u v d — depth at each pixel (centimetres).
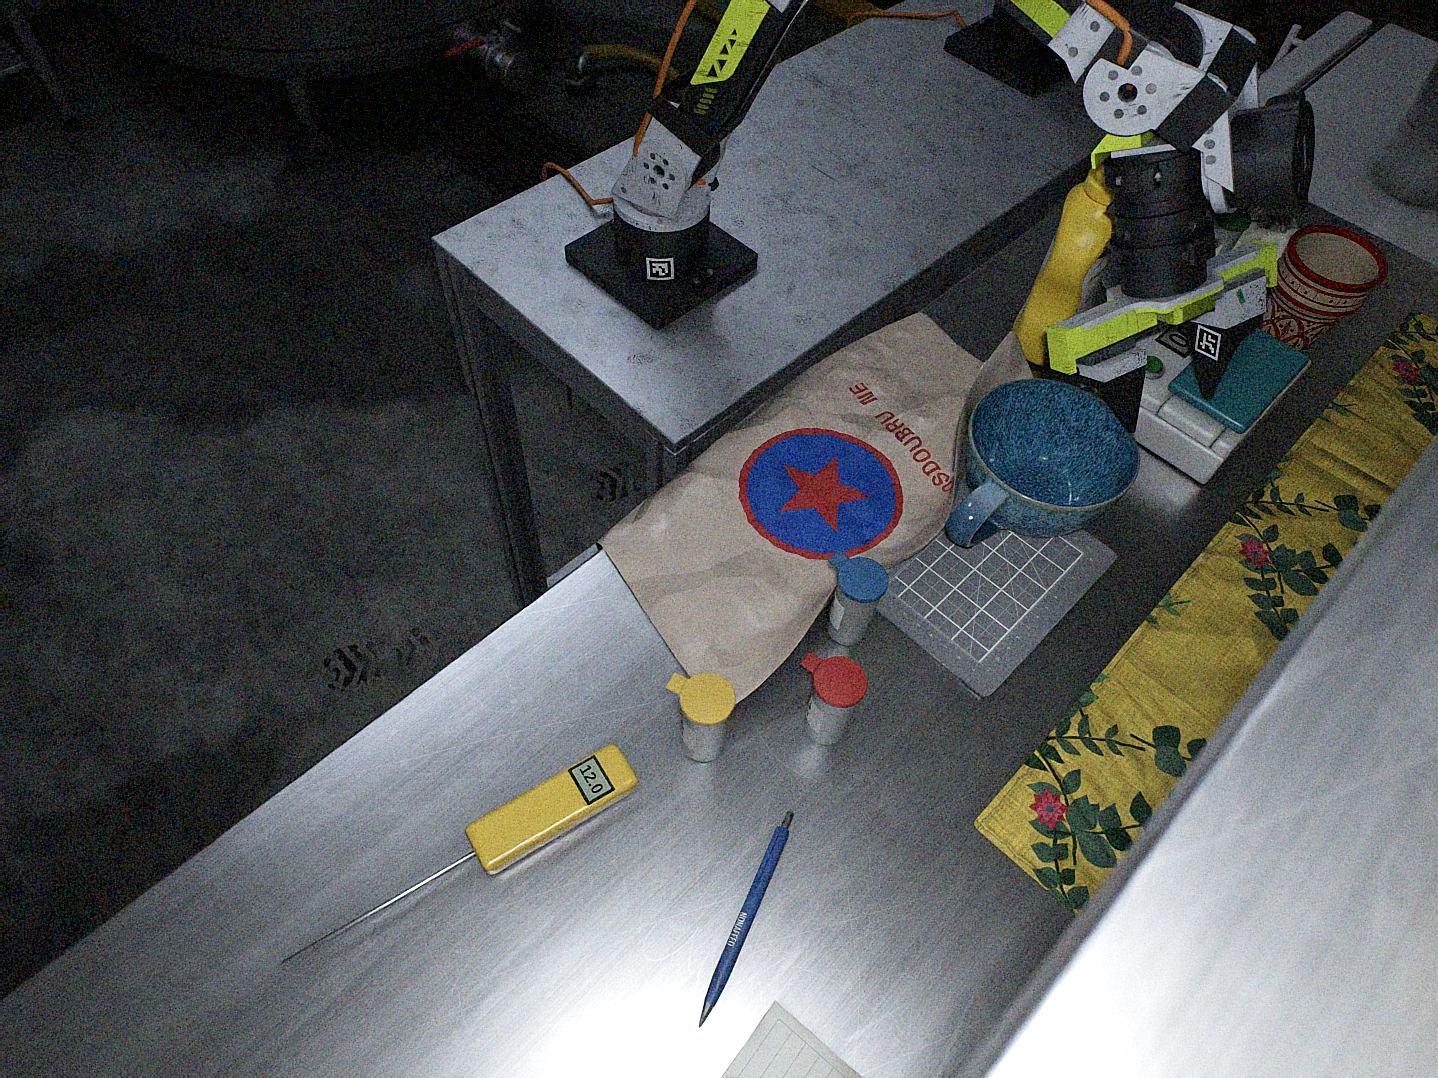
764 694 68.1
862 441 81.8
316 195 237.8
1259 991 15.3
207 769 154.4
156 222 229.2
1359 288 78.9
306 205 235.5
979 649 70.6
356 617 171.3
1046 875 61.7
